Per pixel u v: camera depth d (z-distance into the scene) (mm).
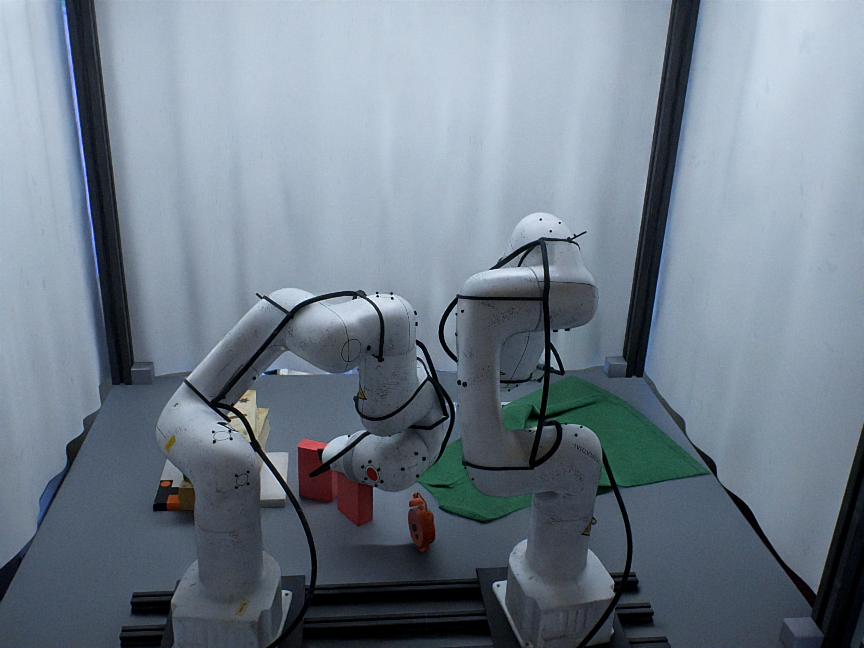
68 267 1529
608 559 1303
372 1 1576
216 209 1696
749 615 1201
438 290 1811
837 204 1166
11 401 1223
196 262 1726
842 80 1165
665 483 1503
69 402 1538
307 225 1719
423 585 1208
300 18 1564
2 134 1232
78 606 1168
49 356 1407
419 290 1806
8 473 1227
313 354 1037
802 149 1260
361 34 1597
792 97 1277
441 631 1145
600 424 1683
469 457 1017
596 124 1698
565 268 1021
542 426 1001
